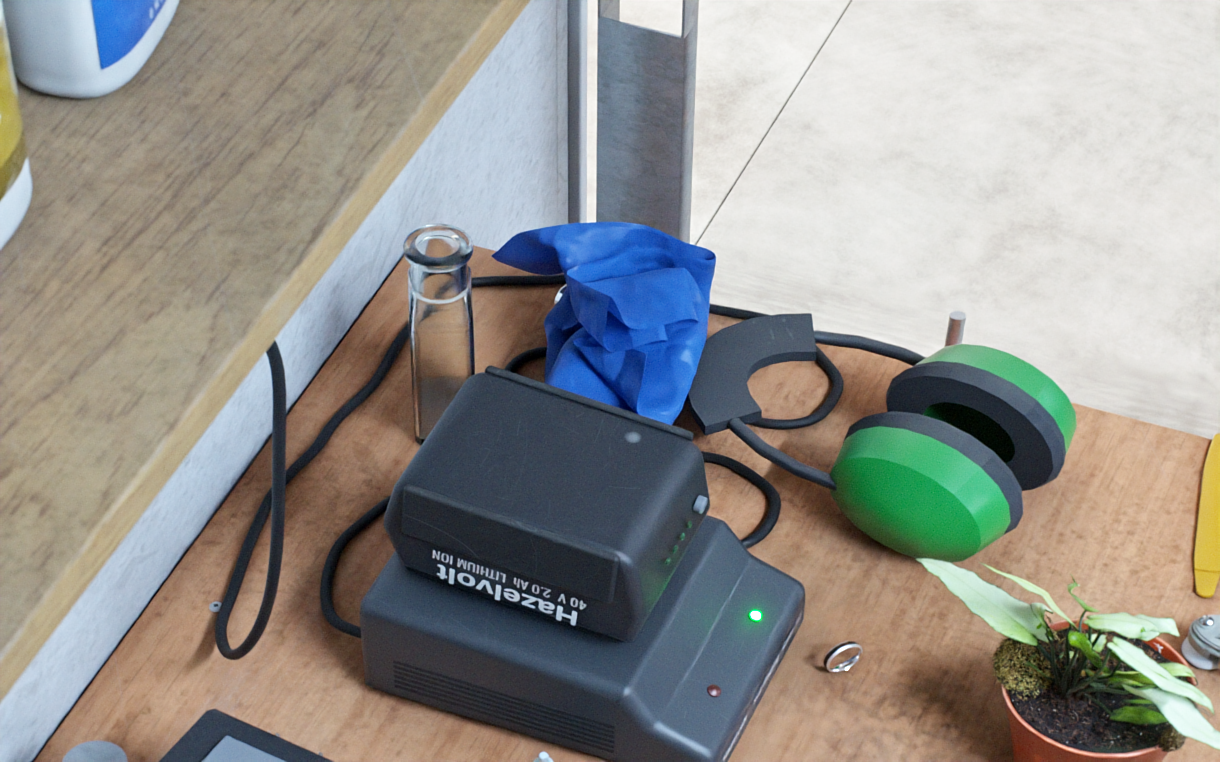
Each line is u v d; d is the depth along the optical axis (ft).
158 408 3.360
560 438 5.158
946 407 5.837
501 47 6.363
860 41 11.066
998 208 10.449
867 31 11.105
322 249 3.562
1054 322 10.065
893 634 5.507
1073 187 10.525
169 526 5.548
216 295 3.484
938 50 11.033
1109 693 5.134
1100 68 10.968
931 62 10.986
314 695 5.403
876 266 10.246
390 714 5.374
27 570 3.196
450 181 6.331
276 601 5.553
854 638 5.500
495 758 5.309
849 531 5.678
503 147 6.564
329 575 5.572
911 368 5.665
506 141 6.570
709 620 5.323
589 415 5.198
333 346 6.014
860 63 10.980
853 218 10.410
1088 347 9.985
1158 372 9.907
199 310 3.467
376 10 3.843
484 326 6.049
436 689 5.310
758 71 10.946
